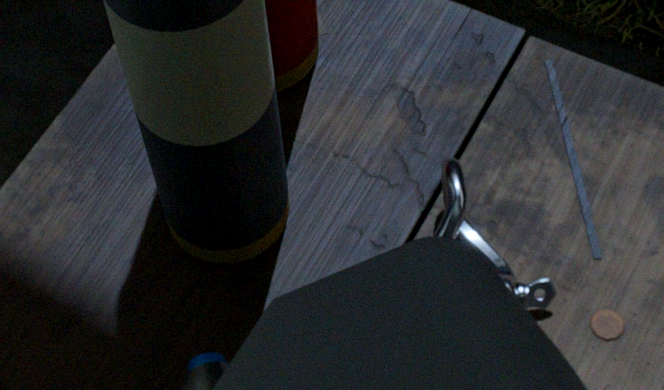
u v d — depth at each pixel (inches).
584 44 64.90
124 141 22.97
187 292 21.15
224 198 19.73
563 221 21.42
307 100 23.19
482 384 2.75
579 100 22.79
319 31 24.06
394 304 3.49
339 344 3.44
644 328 20.23
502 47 23.56
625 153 22.09
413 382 2.95
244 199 19.94
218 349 20.53
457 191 20.14
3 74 66.49
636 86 22.87
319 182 22.18
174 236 21.63
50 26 68.11
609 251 21.04
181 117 17.96
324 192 22.06
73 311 21.10
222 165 18.99
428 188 21.96
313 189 22.11
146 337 20.74
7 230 22.08
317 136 22.73
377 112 22.93
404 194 21.92
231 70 17.37
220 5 16.26
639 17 65.87
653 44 64.83
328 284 3.97
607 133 22.35
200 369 19.34
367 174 22.21
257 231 20.87
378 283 3.73
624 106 22.64
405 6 24.27
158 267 21.46
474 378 2.80
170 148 18.77
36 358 20.67
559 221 21.43
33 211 22.27
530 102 22.84
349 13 24.27
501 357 2.84
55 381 20.42
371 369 3.16
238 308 20.92
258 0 17.11
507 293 3.42
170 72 17.11
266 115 18.90
